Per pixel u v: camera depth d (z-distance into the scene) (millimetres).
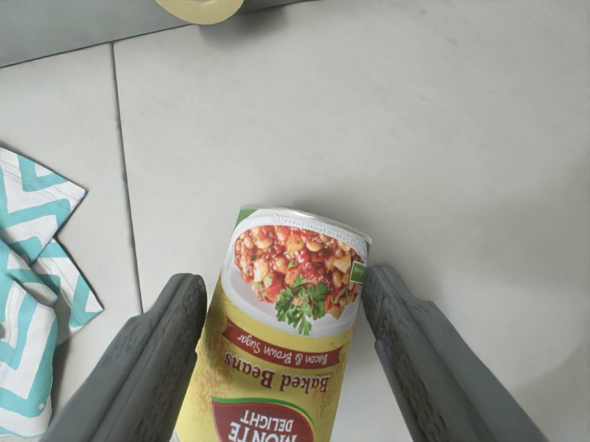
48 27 178
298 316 85
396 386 74
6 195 168
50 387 139
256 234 97
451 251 165
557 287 160
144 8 184
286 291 87
